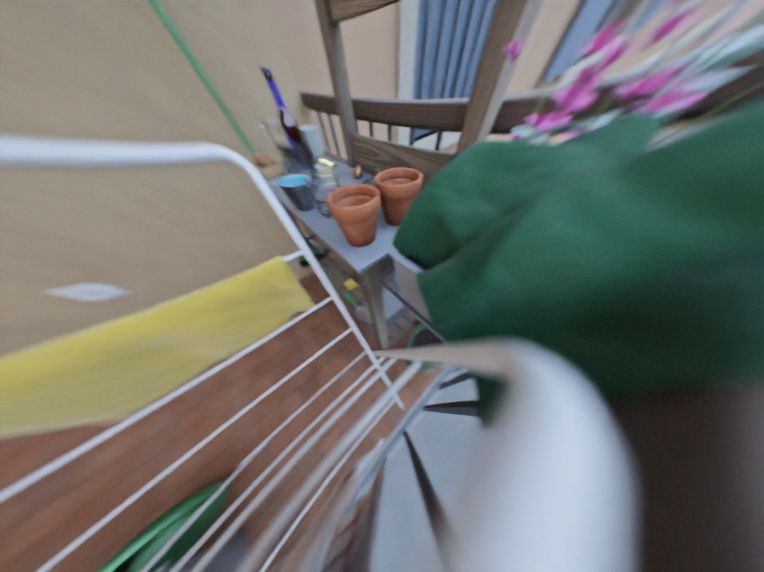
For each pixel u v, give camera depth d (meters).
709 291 0.081
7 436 0.994
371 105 0.591
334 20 0.501
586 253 0.105
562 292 0.110
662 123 0.153
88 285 0.868
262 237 1.116
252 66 0.783
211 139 0.805
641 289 0.095
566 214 0.107
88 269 0.846
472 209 0.160
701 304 0.078
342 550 0.206
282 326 0.357
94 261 0.840
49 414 0.232
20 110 0.649
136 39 0.665
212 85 0.721
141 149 0.190
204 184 0.857
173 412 0.951
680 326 0.075
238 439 0.851
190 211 0.880
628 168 0.104
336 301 0.376
